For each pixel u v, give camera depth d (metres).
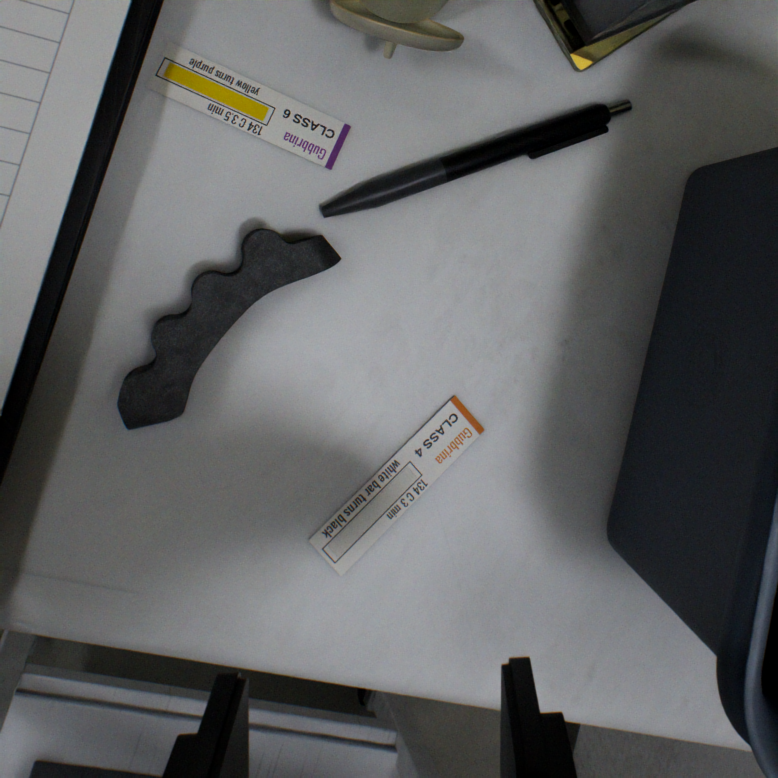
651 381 0.380
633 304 0.399
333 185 0.361
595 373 0.390
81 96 0.314
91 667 1.088
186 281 0.340
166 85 0.343
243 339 0.344
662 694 0.386
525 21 0.395
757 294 0.327
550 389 0.382
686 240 0.390
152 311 0.335
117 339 0.330
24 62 0.309
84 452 0.323
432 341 0.368
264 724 0.959
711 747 0.924
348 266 0.360
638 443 0.375
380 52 0.372
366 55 0.370
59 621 0.317
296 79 0.360
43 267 0.305
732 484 0.304
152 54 0.343
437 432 0.364
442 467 0.363
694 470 0.329
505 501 0.371
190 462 0.334
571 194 0.394
